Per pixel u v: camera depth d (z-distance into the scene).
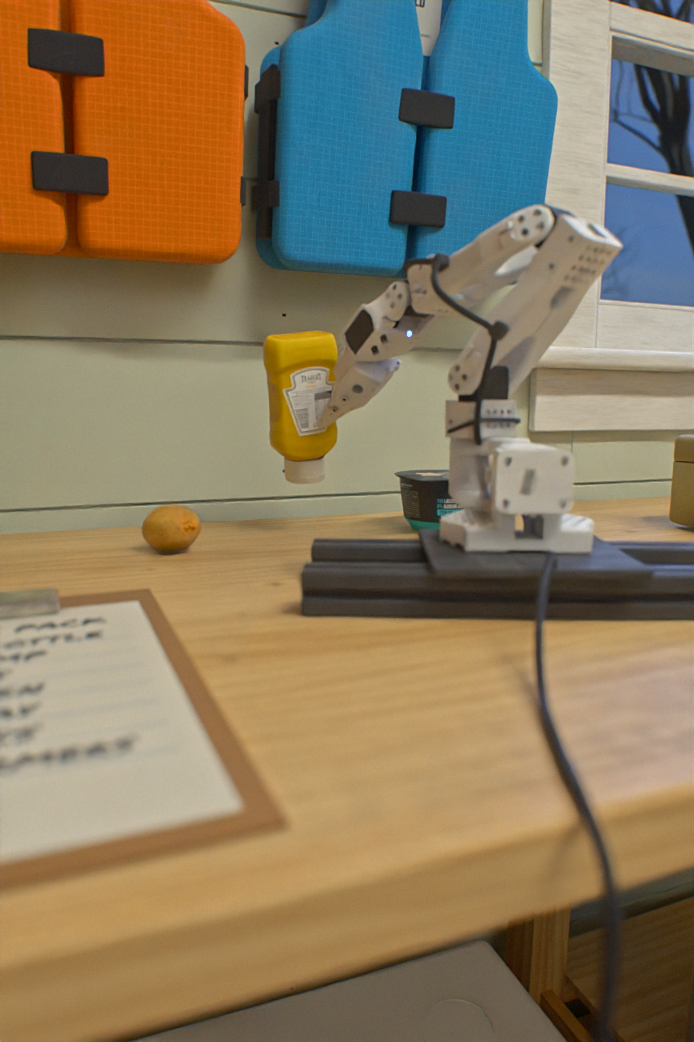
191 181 0.684
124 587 0.533
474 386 0.526
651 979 1.019
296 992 0.995
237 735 0.298
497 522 0.482
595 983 1.014
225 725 0.300
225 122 0.674
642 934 1.109
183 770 0.262
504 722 0.311
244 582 0.550
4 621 0.436
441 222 0.787
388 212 0.767
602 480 1.044
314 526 0.794
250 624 0.447
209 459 0.835
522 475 0.467
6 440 0.754
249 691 0.344
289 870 0.212
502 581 0.452
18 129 0.625
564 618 0.456
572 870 0.243
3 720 0.301
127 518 0.811
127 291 0.773
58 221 0.665
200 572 0.581
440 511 0.734
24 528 0.774
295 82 0.683
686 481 0.765
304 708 0.325
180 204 0.688
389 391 0.902
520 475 0.467
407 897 0.219
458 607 0.456
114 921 0.190
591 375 0.988
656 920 1.140
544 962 1.010
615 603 0.453
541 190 0.811
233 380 0.830
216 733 0.293
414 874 0.219
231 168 0.689
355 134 0.724
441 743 0.292
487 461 0.553
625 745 0.290
